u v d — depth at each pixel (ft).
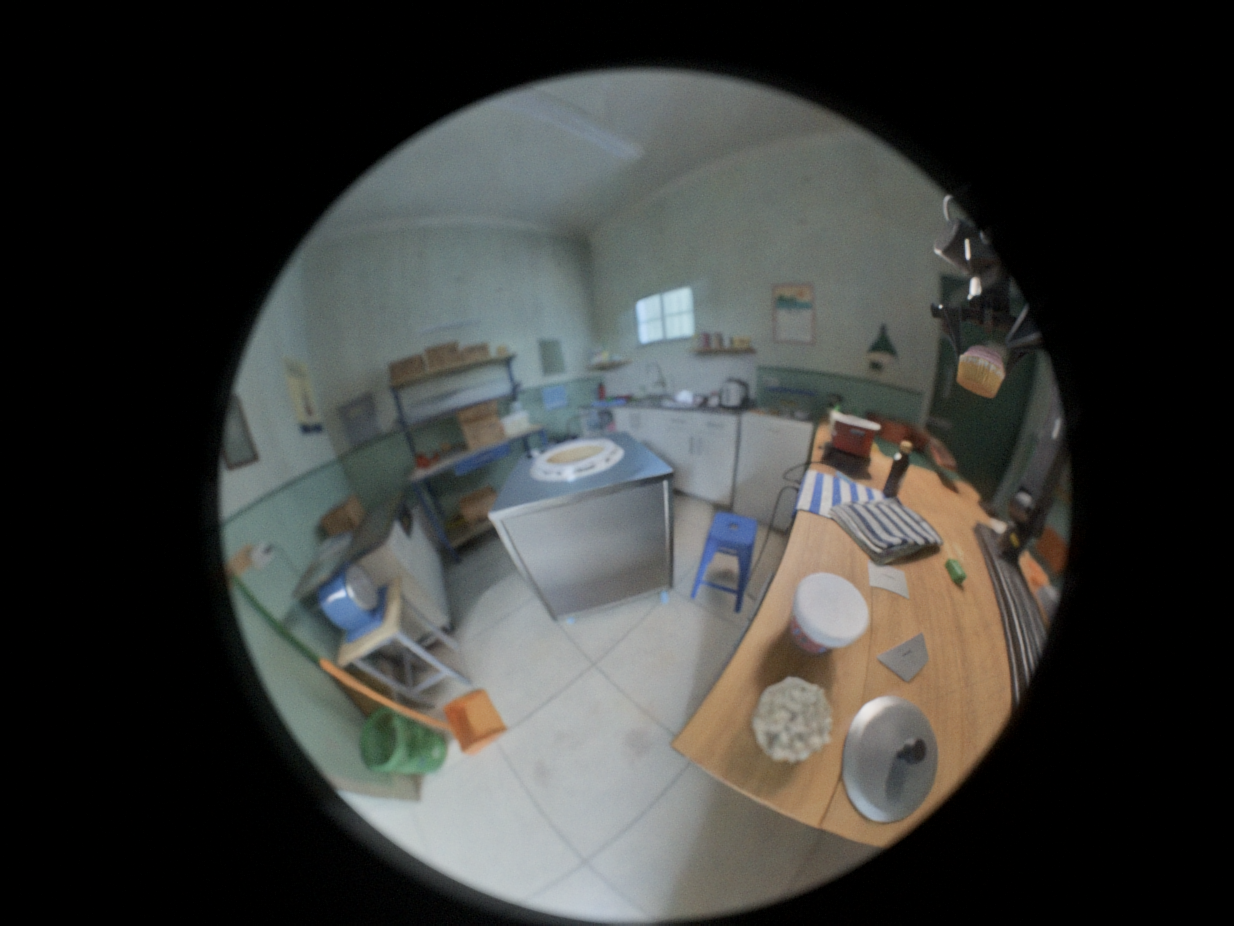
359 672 1.132
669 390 7.250
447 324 3.951
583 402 8.759
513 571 4.652
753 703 0.457
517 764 1.407
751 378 5.275
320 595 0.801
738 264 3.789
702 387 6.402
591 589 3.089
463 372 5.032
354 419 2.774
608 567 2.988
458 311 4.112
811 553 0.940
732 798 1.062
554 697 2.349
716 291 4.582
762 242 3.077
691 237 3.965
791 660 0.543
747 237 3.193
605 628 3.427
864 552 0.856
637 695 2.415
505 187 2.049
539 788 1.186
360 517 2.380
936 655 0.304
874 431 1.419
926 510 0.990
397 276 2.245
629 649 3.071
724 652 2.849
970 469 1.980
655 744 1.799
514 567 4.767
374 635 1.208
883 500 1.143
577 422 8.860
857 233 1.611
